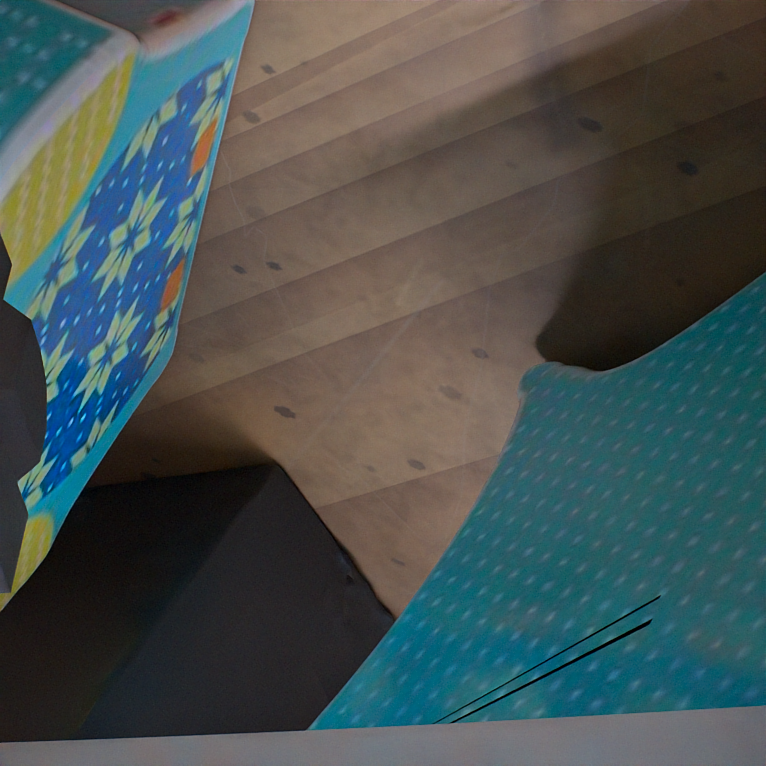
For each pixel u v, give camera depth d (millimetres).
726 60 274
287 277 341
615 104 287
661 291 309
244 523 368
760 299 282
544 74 288
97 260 291
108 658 344
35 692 346
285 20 301
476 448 353
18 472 117
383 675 269
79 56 250
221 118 314
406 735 68
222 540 363
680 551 238
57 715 336
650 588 236
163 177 300
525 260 316
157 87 275
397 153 311
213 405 374
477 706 242
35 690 347
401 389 349
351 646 386
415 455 361
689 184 292
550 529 269
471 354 336
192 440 384
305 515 381
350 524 383
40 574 384
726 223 294
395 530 379
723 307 289
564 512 271
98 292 299
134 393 353
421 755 67
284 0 298
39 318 279
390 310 336
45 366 293
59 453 325
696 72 277
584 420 292
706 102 280
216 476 384
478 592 269
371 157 314
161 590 356
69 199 264
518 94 293
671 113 284
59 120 245
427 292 330
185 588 354
